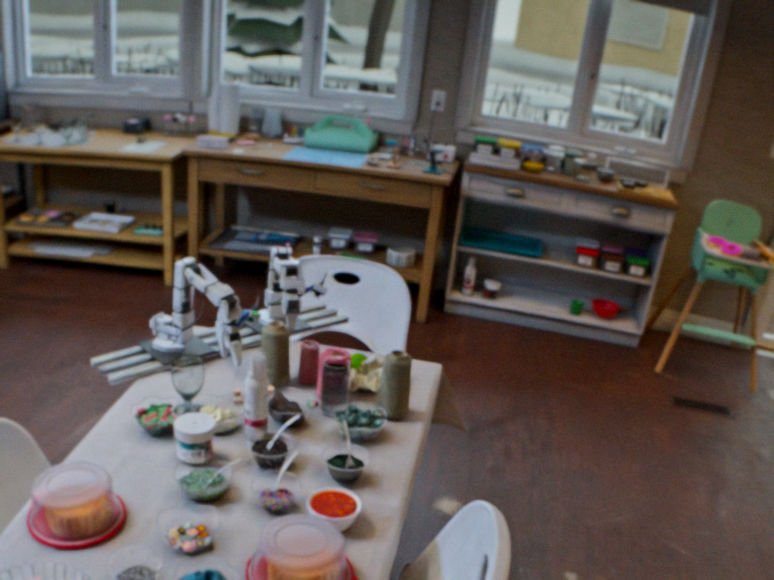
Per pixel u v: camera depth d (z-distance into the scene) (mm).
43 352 3723
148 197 4727
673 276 4521
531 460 3378
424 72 4068
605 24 3867
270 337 2007
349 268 2661
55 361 3660
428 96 4144
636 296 4609
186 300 2079
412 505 3037
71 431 3202
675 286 4357
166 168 4056
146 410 1874
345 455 1820
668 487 3336
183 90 4288
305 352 2073
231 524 1643
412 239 4660
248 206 4681
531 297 4544
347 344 4066
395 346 2674
